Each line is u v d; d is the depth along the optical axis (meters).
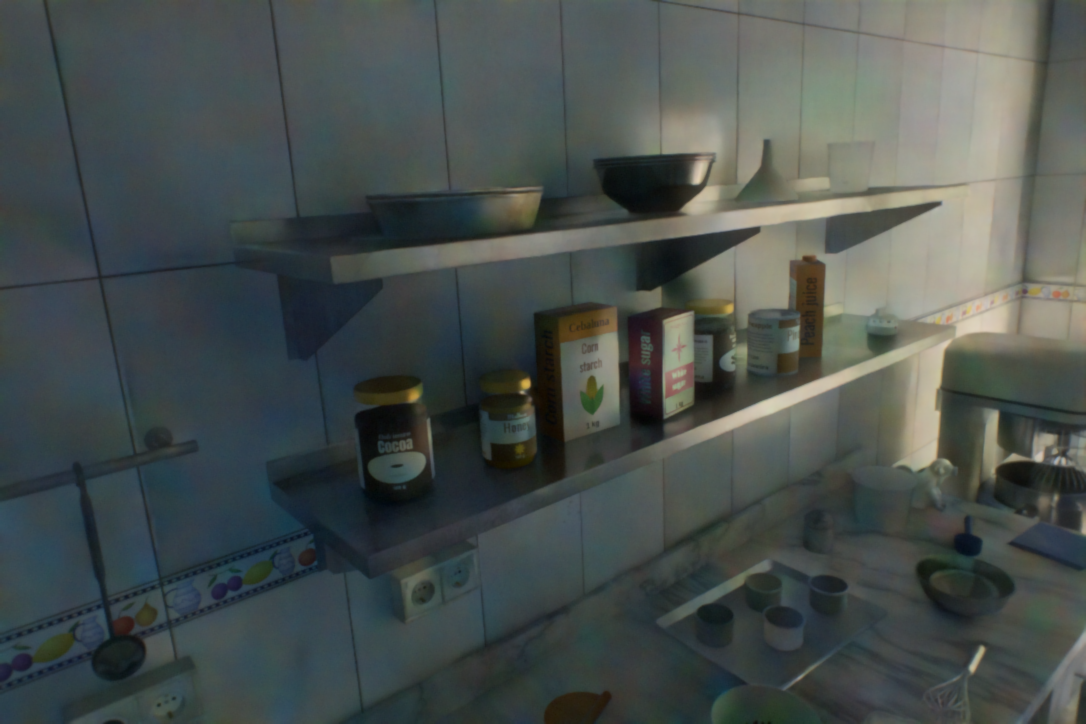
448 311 1.218
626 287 1.482
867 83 1.951
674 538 1.720
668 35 1.446
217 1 0.924
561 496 1.014
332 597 1.162
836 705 1.287
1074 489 2.202
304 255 0.796
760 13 1.618
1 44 0.795
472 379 1.271
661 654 1.448
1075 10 2.654
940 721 1.239
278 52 0.981
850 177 1.971
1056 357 1.984
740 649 1.446
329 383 1.101
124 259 0.902
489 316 1.273
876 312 1.747
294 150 1.014
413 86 1.113
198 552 1.017
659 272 1.461
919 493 1.973
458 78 1.161
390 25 1.074
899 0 1.990
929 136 2.229
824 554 1.786
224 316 0.989
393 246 0.821
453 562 1.261
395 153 1.111
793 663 1.397
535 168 1.286
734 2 1.556
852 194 1.504
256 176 0.987
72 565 0.919
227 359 1.000
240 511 1.046
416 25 1.100
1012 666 1.362
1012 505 2.129
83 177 0.862
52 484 0.826
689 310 1.269
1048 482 2.207
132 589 0.971
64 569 0.914
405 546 0.860
